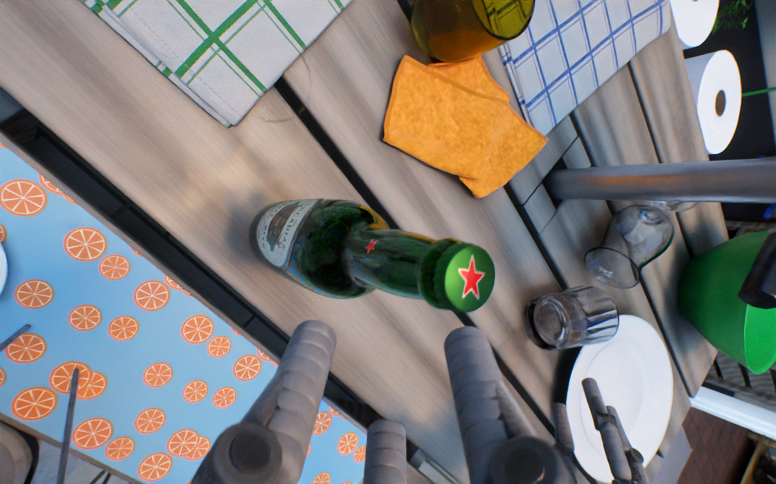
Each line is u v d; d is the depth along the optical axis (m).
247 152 0.298
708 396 2.253
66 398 0.496
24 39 0.227
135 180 0.264
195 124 0.278
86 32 0.241
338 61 0.326
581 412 0.576
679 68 0.611
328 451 0.707
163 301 0.539
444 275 0.123
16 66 0.227
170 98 0.268
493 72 0.415
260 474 0.072
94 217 0.488
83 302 0.493
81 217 0.481
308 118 0.332
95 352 0.506
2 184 0.440
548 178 0.489
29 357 0.472
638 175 0.399
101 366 0.511
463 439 0.090
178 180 0.277
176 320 0.550
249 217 0.305
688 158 0.664
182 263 0.941
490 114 0.399
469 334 0.115
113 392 0.522
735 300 0.591
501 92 0.416
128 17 0.244
